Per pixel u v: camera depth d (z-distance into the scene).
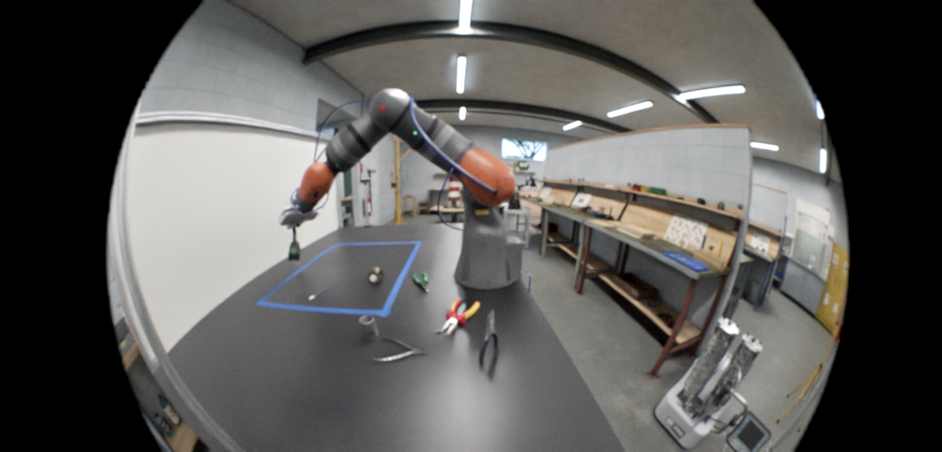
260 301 0.571
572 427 0.291
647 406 0.961
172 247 0.222
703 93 1.556
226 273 0.539
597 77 2.659
